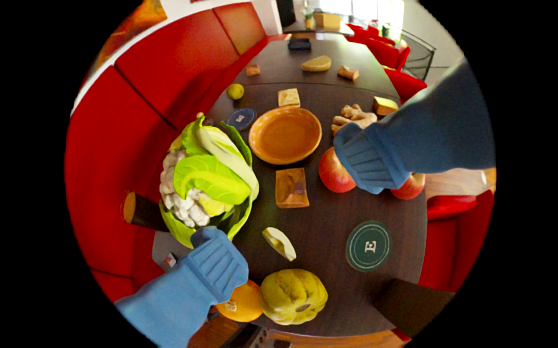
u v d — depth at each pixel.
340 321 0.141
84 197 0.240
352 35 0.787
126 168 0.594
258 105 0.405
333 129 0.300
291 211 0.257
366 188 0.071
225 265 0.057
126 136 0.571
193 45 0.875
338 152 0.074
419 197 0.212
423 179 0.170
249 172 0.183
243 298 0.148
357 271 0.185
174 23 0.563
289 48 0.602
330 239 0.222
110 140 0.450
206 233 0.065
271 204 0.269
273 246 0.223
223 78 1.266
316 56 0.530
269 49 0.663
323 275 0.195
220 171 0.153
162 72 0.712
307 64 0.443
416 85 0.483
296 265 0.212
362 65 0.459
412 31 1.824
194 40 0.858
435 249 0.256
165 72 0.737
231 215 0.271
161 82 0.738
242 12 1.273
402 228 0.198
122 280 0.345
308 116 0.325
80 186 0.214
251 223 0.258
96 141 0.339
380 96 0.356
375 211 0.227
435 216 0.261
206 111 1.023
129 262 0.486
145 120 0.700
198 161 0.136
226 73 1.322
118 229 0.480
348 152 0.064
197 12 0.695
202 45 0.969
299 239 0.232
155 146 0.819
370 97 0.358
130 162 0.624
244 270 0.068
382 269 0.174
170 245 0.255
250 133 0.321
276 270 0.212
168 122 0.920
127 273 0.424
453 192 0.906
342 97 0.370
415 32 1.699
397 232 0.197
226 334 0.714
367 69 0.440
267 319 0.165
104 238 0.340
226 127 0.231
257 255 0.229
